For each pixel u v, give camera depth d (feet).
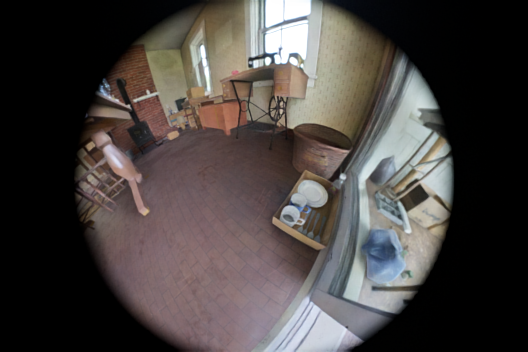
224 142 3.759
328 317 0.447
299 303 0.652
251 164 2.633
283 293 0.784
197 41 2.447
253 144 3.506
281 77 1.502
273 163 2.662
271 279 0.928
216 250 1.179
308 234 1.334
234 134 4.399
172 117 6.564
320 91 2.144
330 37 0.852
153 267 0.743
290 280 0.904
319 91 2.163
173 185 2.081
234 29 1.518
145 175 2.104
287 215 1.592
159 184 2.095
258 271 1.008
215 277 0.896
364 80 1.164
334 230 1.319
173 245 1.100
